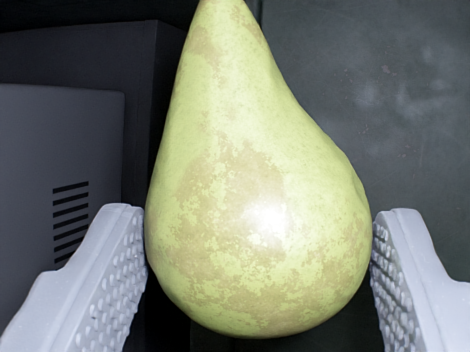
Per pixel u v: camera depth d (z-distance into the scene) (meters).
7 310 0.356
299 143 0.106
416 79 0.274
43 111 0.385
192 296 0.102
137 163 0.537
